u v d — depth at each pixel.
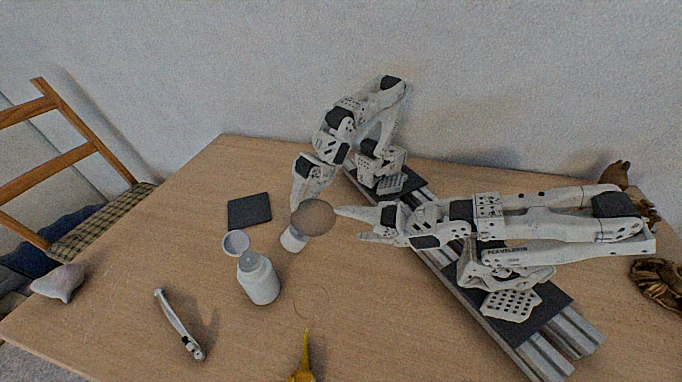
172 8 0.658
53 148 1.343
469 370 0.358
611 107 0.534
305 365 0.356
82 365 0.386
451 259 0.445
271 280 0.413
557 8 0.457
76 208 1.497
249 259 0.386
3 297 1.256
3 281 1.253
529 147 0.640
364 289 0.452
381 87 0.441
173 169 1.176
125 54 0.802
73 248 0.873
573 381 0.344
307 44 0.623
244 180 0.691
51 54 0.895
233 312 0.433
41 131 1.284
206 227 0.575
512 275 0.346
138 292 0.468
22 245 1.212
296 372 0.346
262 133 0.866
